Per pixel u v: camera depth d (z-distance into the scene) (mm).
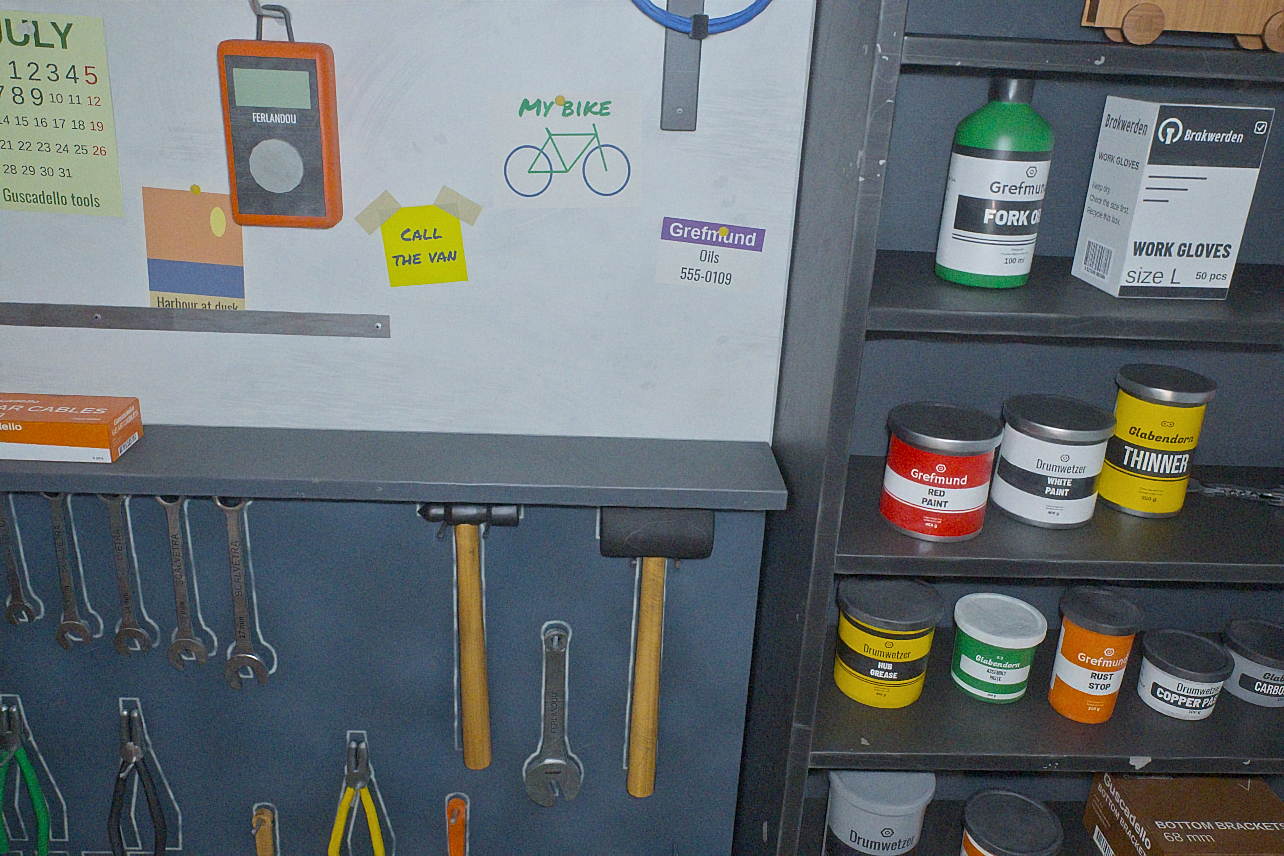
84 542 932
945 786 1097
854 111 685
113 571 944
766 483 856
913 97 838
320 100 778
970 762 850
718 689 1015
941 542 800
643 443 922
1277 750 869
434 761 1034
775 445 930
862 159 665
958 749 852
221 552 941
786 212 864
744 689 1016
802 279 834
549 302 885
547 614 977
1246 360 932
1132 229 742
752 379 917
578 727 1025
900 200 868
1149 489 847
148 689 991
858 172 670
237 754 1023
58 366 890
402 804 1052
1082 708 885
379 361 899
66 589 931
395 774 1038
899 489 803
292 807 1049
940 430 787
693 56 805
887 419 940
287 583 955
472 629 949
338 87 815
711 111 832
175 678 988
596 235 865
